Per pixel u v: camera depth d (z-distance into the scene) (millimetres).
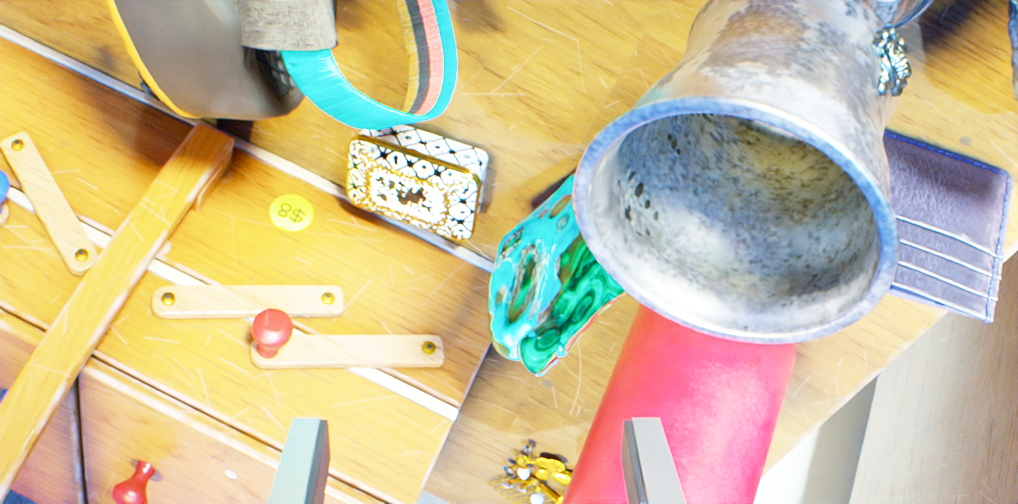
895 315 532
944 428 811
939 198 426
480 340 543
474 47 453
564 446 686
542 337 427
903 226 416
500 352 458
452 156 492
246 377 481
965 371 821
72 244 455
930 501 779
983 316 406
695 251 344
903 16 389
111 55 489
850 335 550
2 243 445
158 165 497
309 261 516
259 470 479
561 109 473
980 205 431
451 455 724
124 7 343
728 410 510
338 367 501
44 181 458
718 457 499
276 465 473
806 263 341
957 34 401
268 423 478
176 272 482
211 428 465
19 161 455
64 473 539
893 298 523
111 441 494
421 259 545
